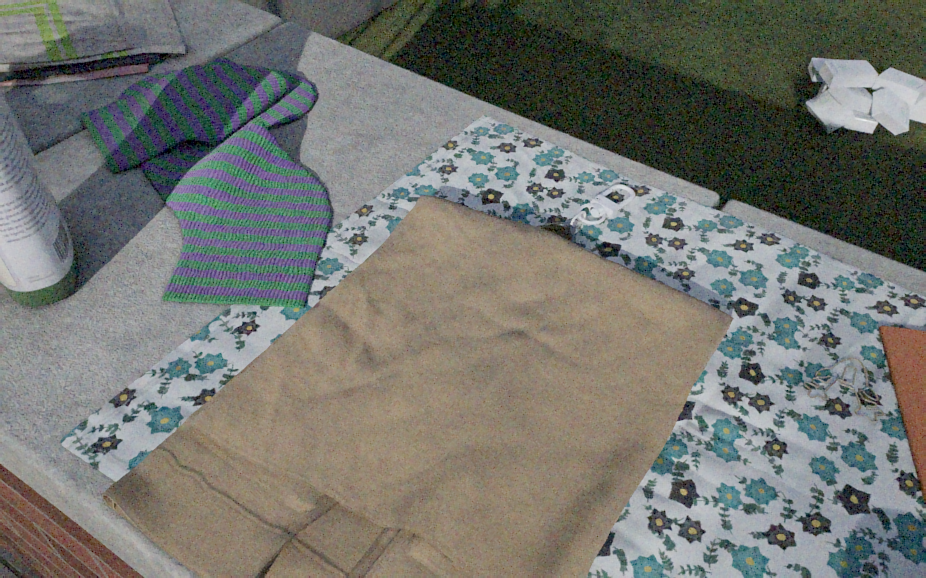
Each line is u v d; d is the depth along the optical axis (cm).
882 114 200.8
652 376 43.7
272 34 70.6
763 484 40.5
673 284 50.2
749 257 52.3
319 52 68.8
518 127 62.1
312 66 67.2
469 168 58.2
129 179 56.1
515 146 60.2
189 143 58.6
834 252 53.0
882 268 52.0
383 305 47.0
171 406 42.8
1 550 123.8
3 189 41.6
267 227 52.6
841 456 41.9
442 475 38.3
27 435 41.5
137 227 52.7
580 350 44.9
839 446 42.3
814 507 39.8
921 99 205.7
